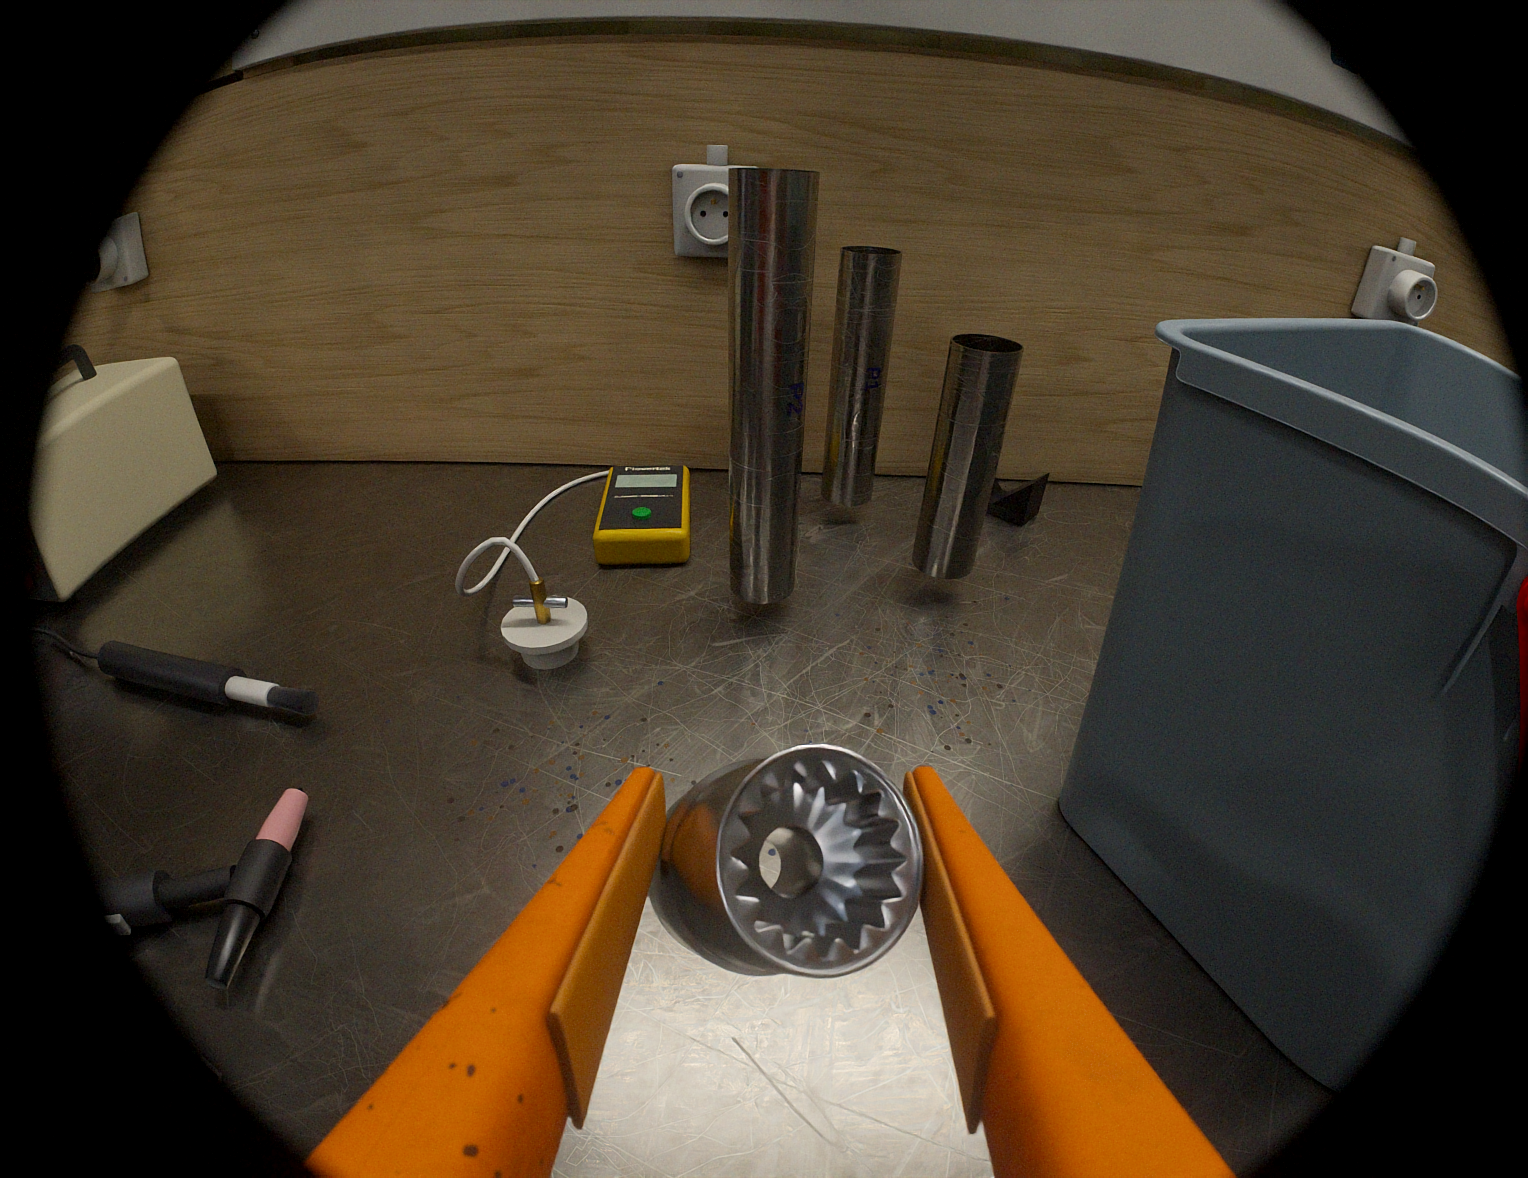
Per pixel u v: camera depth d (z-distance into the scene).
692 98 0.527
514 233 0.585
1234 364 0.210
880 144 0.549
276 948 0.277
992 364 0.429
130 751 0.360
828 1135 0.236
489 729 0.403
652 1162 0.225
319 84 0.500
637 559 0.554
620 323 0.634
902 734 0.416
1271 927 0.251
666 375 0.664
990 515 0.665
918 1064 0.259
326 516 0.610
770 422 0.409
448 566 0.549
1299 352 0.297
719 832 0.071
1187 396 0.237
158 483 0.563
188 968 0.259
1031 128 0.540
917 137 0.546
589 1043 0.058
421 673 0.440
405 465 0.708
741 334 0.384
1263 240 0.586
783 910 0.081
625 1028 0.267
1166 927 0.307
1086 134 0.541
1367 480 0.186
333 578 0.527
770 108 0.533
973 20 0.479
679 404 0.681
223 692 0.390
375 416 0.681
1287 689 0.227
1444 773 0.178
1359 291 0.601
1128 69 0.606
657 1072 0.253
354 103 0.513
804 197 0.344
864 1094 0.249
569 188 0.565
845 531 0.626
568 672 0.449
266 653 0.446
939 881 0.070
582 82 0.517
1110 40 0.483
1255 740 0.244
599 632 0.486
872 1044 0.266
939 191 0.571
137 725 0.378
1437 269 0.585
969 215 0.582
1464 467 0.153
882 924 0.074
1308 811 0.228
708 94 0.526
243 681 0.393
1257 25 0.462
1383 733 0.197
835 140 0.547
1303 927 0.236
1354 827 0.211
